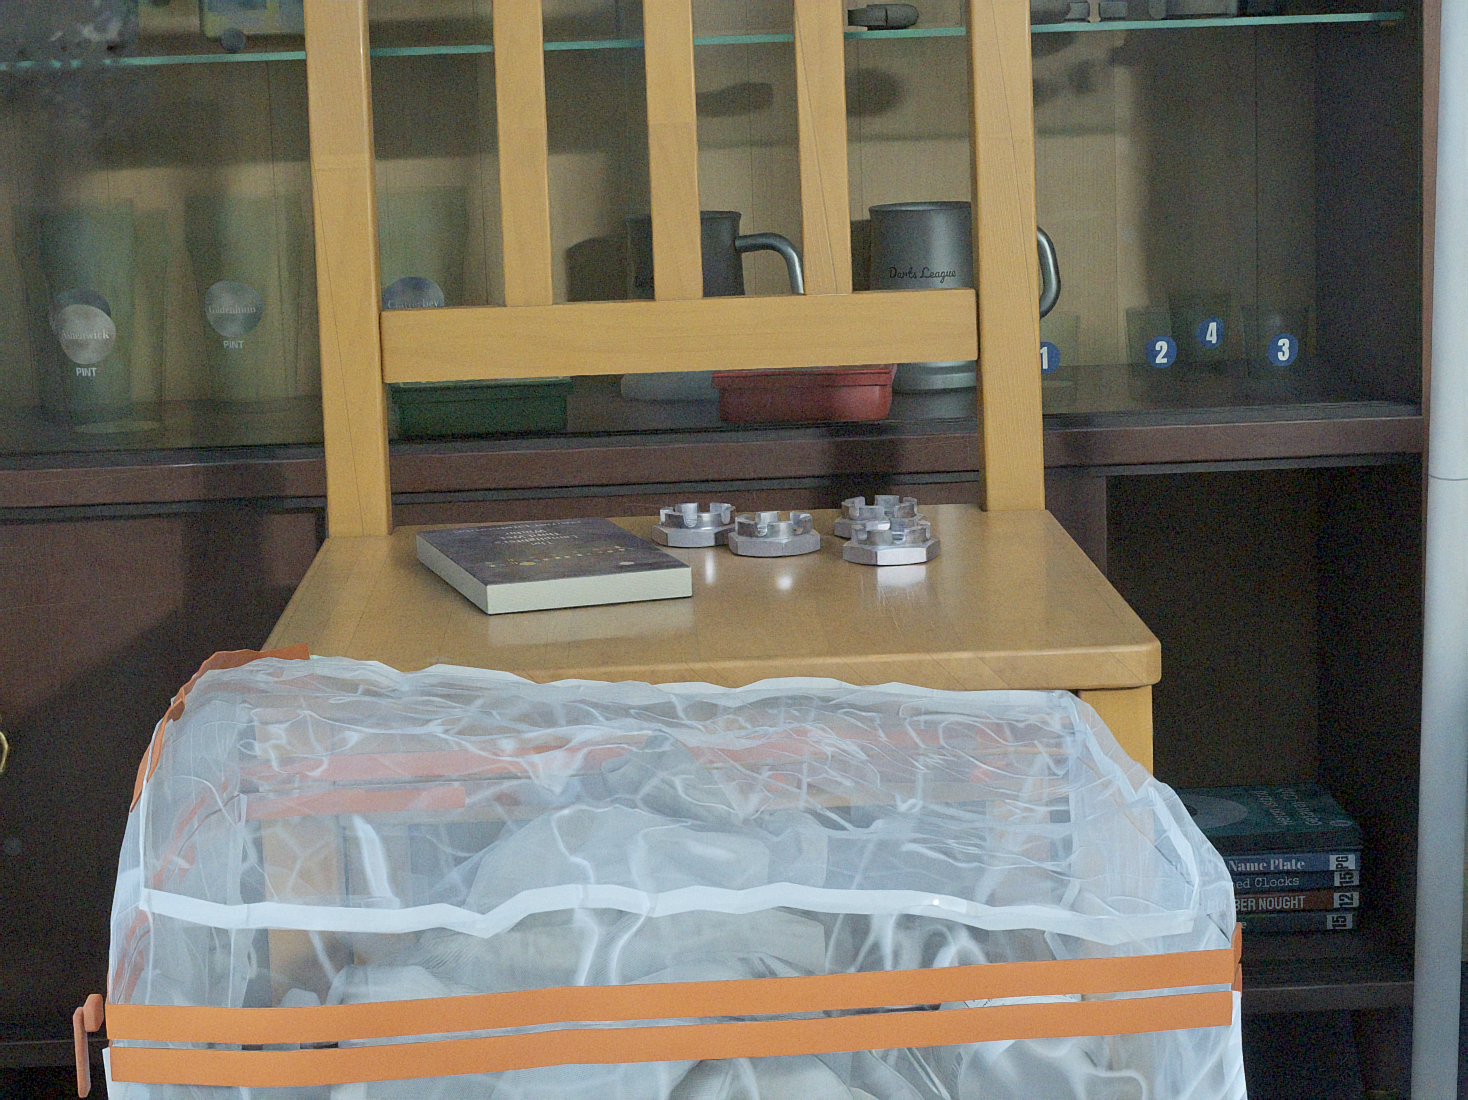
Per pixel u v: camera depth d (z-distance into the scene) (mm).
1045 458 2036
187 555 2061
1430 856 1749
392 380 1846
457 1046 1086
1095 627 1509
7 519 2053
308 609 1625
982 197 1840
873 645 1486
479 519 2045
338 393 1840
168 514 2056
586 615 1583
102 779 2084
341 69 1826
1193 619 2402
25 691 2072
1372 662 2225
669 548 1766
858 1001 1095
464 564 1644
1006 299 1845
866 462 2033
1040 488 1855
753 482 2042
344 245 1833
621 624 1557
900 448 2032
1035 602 1575
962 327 1853
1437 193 1659
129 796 2086
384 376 1847
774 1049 1095
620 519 1869
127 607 2065
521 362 1847
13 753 2079
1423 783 1743
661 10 1840
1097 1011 1103
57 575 2060
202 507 2034
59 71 2005
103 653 2070
